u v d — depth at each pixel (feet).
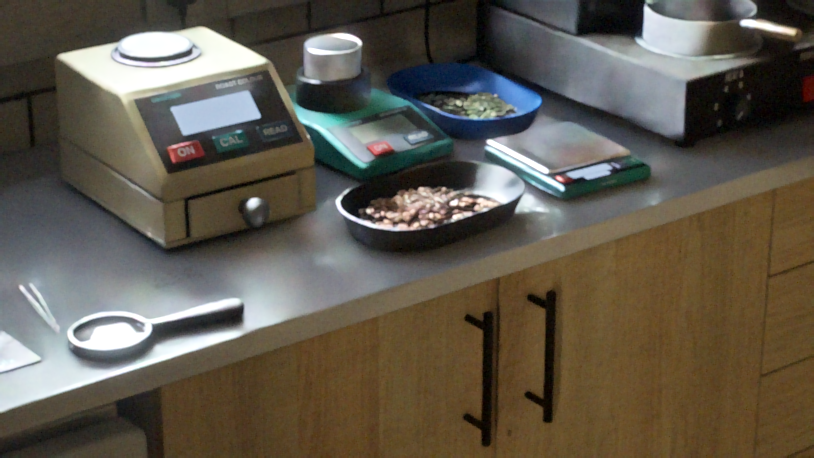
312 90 8.479
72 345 6.840
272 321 7.076
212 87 7.761
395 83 9.095
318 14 9.304
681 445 8.803
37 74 8.528
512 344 7.981
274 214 7.776
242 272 7.447
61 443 6.724
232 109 7.747
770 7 9.287
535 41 9.111
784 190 8.679
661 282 8.392
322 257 7.568
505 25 9.255
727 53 8.649
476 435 8.021
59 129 8.676
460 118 8.585
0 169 8.369
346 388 7.529
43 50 8.305
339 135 8.322
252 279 7.392
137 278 7.399
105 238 7.728
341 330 7.424
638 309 8.360
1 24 8.154
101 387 6.696
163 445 7.102
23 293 7.283
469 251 7.618
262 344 7.049
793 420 9.226
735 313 8.741
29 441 6.795
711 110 8.522
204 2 8.699
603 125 8.837
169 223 7.547
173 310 7.156
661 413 8.655
